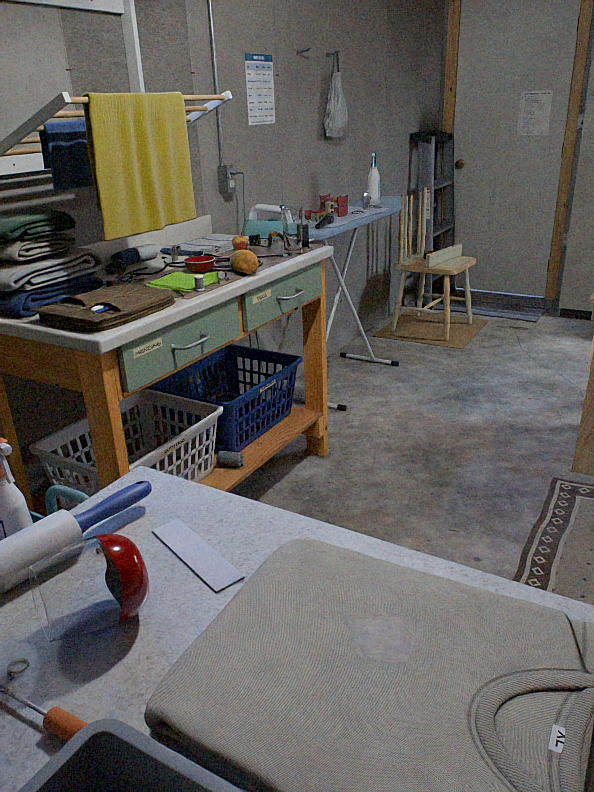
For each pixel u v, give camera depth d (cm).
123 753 46.6
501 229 486.1
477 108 463.1
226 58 265.6
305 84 318.8
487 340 409.3
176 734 51.7
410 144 442.3
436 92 465.1
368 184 339.5
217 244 246.8
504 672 55.8
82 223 218.6
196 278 190.7
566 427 298.6
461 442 289.4
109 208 172.5
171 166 188.5
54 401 222.1
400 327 438.0
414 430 301.6
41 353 178.1
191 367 263.7
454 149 482.1
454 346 400.5
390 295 460.5
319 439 279.6
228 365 283.7
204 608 68.5
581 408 316.0
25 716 57.0
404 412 319.4
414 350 397.9
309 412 273.6
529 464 270.0
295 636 60.3
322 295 253.4
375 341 415.5
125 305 167.4
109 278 194.2
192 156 258.9
